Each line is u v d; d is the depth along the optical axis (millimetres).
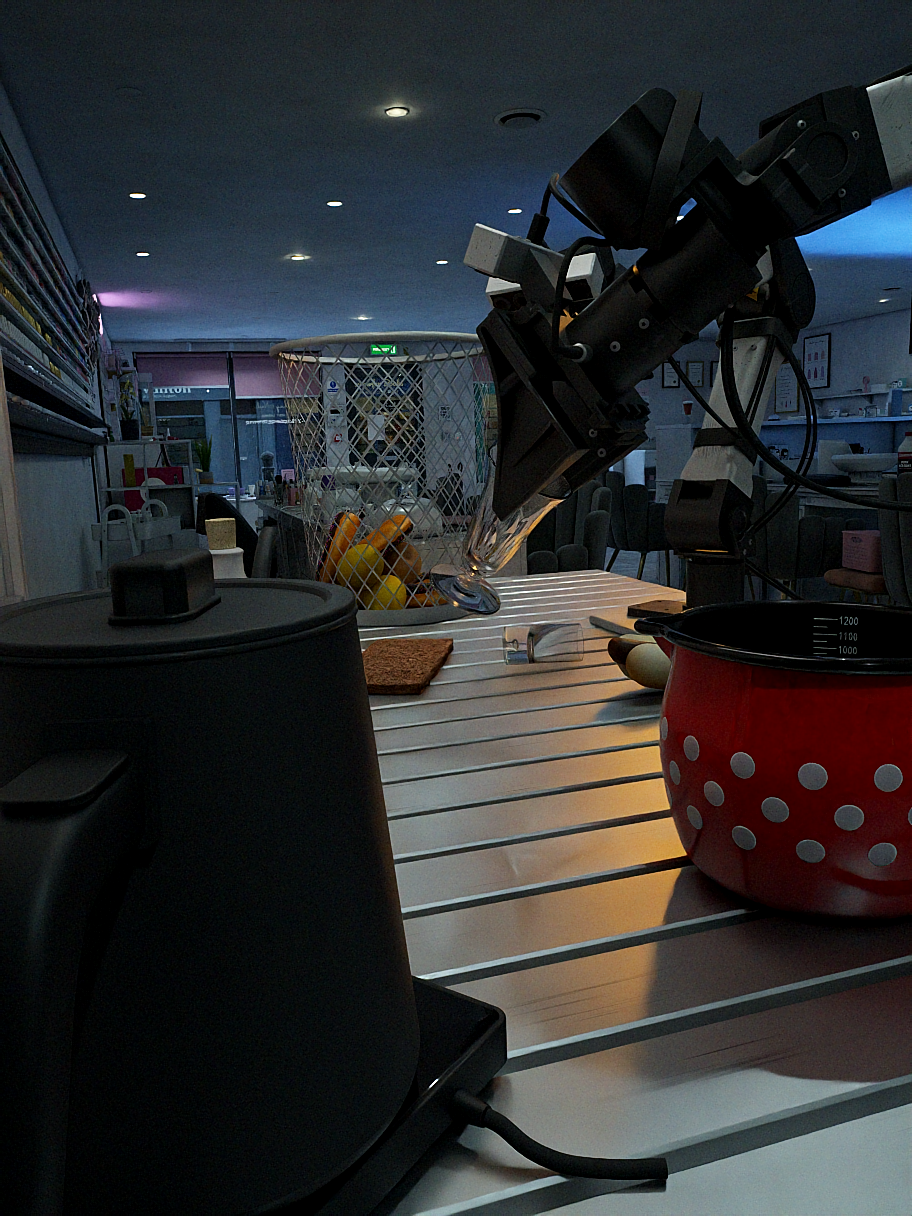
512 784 578
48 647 203
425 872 462
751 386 976
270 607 254
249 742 214
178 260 5936
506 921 411
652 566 7385
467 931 404
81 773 184
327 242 5595
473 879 452
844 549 3758
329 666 233
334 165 4104
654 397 11876
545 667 878
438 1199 260
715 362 12036
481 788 573
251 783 214
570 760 617
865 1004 341
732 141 3989
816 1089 298
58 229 4722
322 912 228
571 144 3944
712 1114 289
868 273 7434
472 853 482
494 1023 304
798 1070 307
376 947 246
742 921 414
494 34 2864
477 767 613
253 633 213
